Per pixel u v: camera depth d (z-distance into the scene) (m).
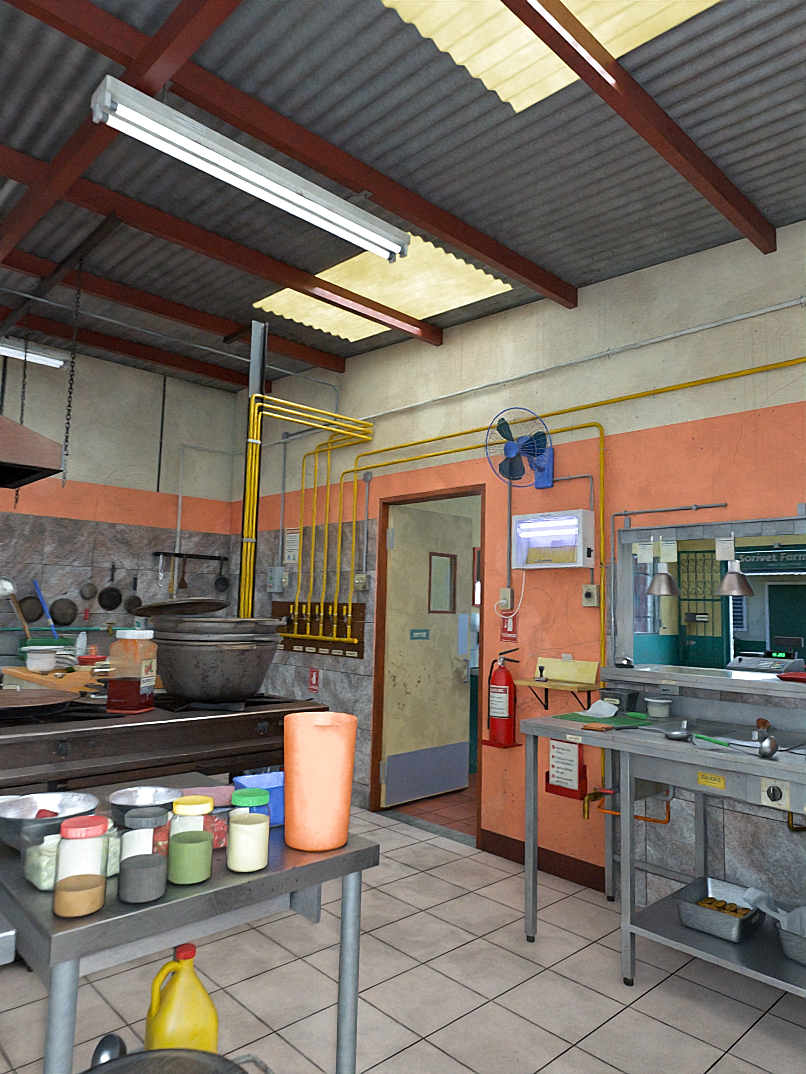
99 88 2.084
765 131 2.464
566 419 3.781
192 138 2.254
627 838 2.589
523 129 2.540
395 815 4.544
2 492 5.049
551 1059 2.110
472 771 5.771
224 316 4.590
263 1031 2.211
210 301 4.311
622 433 3.529
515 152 2.678
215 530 6.190
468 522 5.399
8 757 2.509
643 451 3.437
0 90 2.481
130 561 5.647
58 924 0.988
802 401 2.935
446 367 4.482
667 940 2.447
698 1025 2.305
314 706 3.398
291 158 2.795
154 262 3.814
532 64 2.222
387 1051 2.128
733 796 2.477
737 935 2.411
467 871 3.606
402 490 4.675
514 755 3.824
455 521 5.289
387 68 2.278
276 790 1.443
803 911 2.480
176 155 2.279
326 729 1.309
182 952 1.628
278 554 5.678
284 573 5.505
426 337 4.426
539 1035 2.228
